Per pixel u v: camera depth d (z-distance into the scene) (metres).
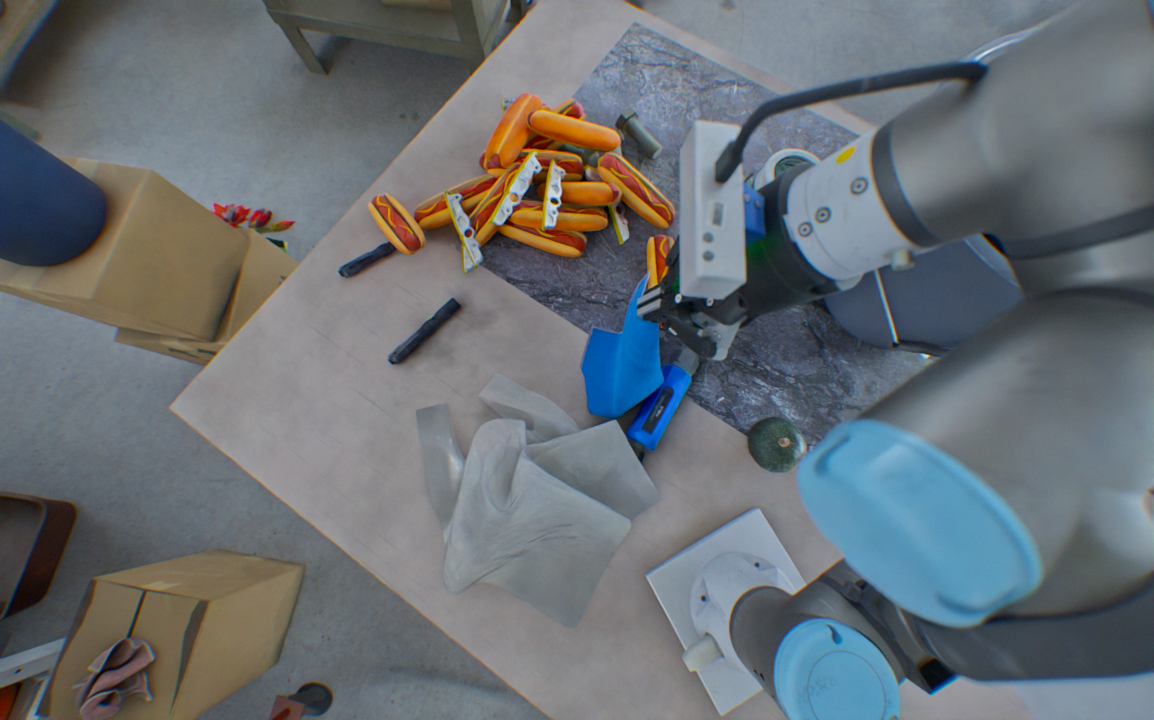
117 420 1.400
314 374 0.612
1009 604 0.123
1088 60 0.127
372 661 1.223
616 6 0.780
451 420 0.595
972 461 0.117
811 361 0.612
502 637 0.528
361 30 1.496
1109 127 0.128
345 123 1.686
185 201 0.979
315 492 0.572
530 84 0.738
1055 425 0.117
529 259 0.654
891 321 0.496
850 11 1.812
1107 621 0.112
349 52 1.774
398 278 0.649
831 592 0.372
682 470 0.576
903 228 0.182
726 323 0.280
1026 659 0.123
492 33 1.502
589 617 0.533
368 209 0.679
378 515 0.564
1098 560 0.112
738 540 0.539
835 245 0.205
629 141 0.706
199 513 1.326
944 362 0.150
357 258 0.636
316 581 1.276
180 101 1.718
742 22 1.801
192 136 1.675
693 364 0.575
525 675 0.518
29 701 1.037
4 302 1.506
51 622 1.254
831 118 0.716
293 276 0.651
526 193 0.683
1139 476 0.116
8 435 1.390
